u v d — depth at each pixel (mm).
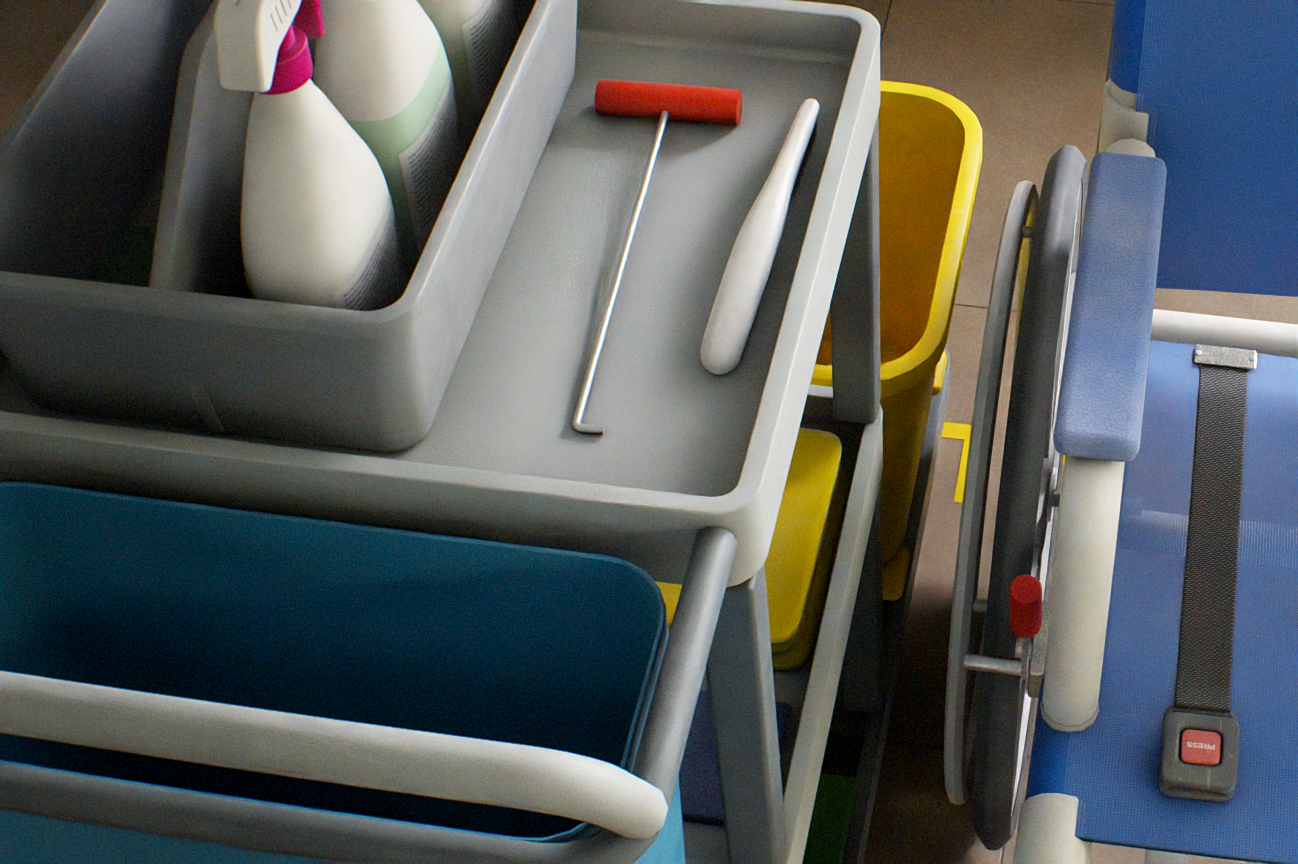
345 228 1068
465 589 1124
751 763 1256
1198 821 1416
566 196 1300
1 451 1113
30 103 1153
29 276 1060
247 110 1132
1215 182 1614
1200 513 1601
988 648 1605
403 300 1063
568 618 1132
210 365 1102
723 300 1216
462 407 1177
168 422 1148
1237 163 1605
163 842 1020
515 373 1197
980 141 1881
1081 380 1373
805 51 1404
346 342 1074
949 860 1973
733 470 1157
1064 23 2859
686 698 1026
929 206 1987
